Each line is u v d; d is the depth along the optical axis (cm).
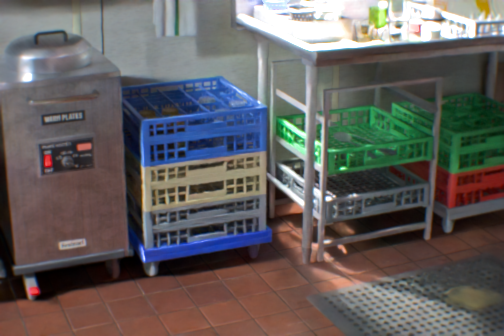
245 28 382.8
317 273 355.5
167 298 335.3
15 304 328.6
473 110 431.0
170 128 329.6
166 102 357.0
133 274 353.5
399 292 340.1
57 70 312.8
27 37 326.9
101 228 333.5
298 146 375.4
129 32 370.7
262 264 362.8
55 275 351.5
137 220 350.1
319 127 402.3
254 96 404.3
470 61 447.2
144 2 369.0
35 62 310.4
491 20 359.4
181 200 344.0
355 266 361.2
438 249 375.9
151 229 339.7
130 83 378.4
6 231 340.9
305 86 413.2
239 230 362.4
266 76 378.5
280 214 410.6
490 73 428.3
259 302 333.1
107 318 320.5
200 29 383.1
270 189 402.0
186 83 377.9
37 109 308.6
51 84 307.7
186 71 386.9
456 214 381.3
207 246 349.6
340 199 359.1
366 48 324.2
